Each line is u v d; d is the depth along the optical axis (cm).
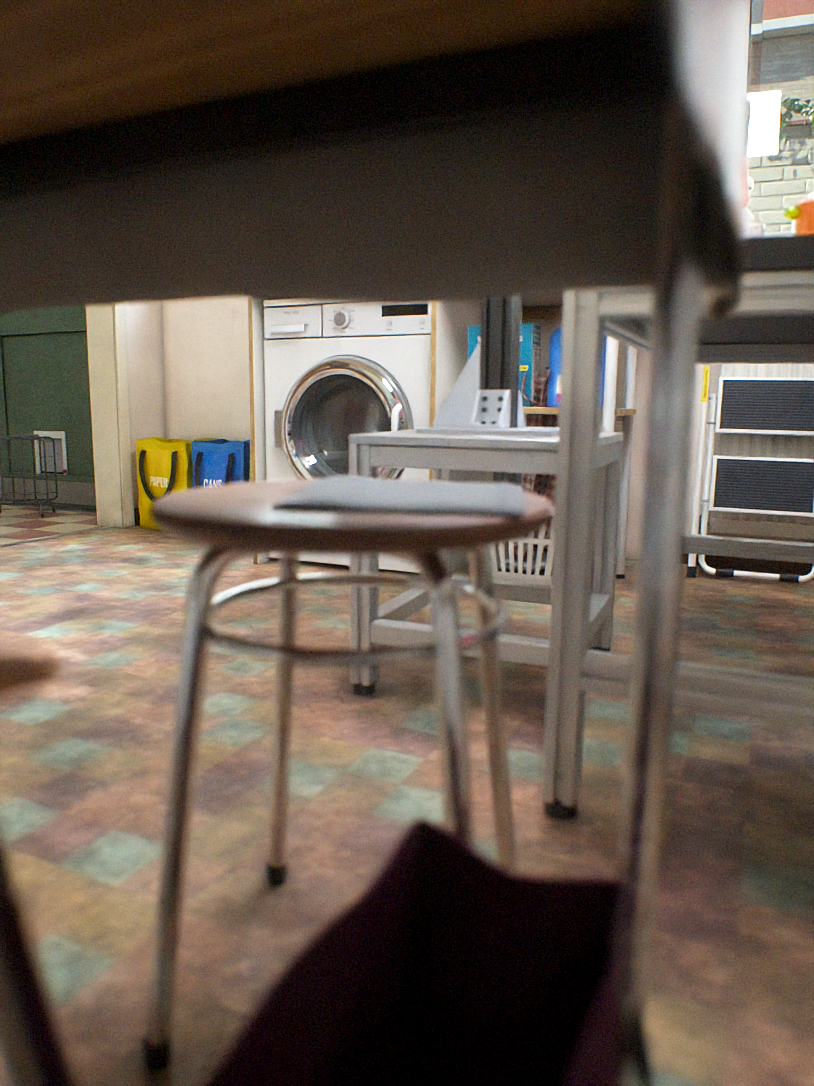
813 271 79.4
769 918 80.7
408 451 132.8
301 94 54.9
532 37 47.3
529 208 54.2
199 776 111.8
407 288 59.3
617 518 163.0
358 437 135.8
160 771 113.1
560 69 47.4
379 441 134.4
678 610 50.1
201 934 78.0
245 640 55.8
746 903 83.3
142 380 335.4
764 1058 62.6
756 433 234.7
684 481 48.4
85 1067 61.3
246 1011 67.9
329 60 51.0
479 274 57.1
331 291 61.5
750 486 235.7
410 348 230.6
